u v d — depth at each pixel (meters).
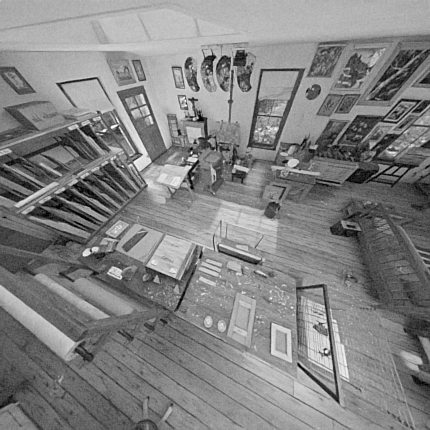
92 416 1.479
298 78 3.052
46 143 2.435
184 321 1.982
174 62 3.534
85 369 1.703
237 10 0.449
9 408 1.452
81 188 3.053
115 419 1.463
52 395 1.579
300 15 0.551
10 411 1.435
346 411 1.454
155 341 1.852
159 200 3.646
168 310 1.451
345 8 0.477
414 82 2.500
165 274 1.611
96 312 1.021
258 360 1.719
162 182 2.858
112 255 1.785
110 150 2.991
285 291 1.529
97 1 0.334
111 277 1.607
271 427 1.405
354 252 2.574
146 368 1.694
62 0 0.321
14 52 1.924
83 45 1.449
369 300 2.082
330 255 2.549
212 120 4.366
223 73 3.346
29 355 1.799
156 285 1.537
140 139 4.235
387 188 3.697
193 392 1.564
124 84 3.342
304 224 3.016
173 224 3.118
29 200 1.982
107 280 2.376
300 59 2.760
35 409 1.519
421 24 0.995
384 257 2.097
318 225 2.988
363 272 2.342
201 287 1.579
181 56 3.388
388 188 3.696
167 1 0.351
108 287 1.731
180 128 5.018
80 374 1.678
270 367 1.671
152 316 1.122
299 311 1.485
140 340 1.863
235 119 4.097
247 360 1.714
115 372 1.680
